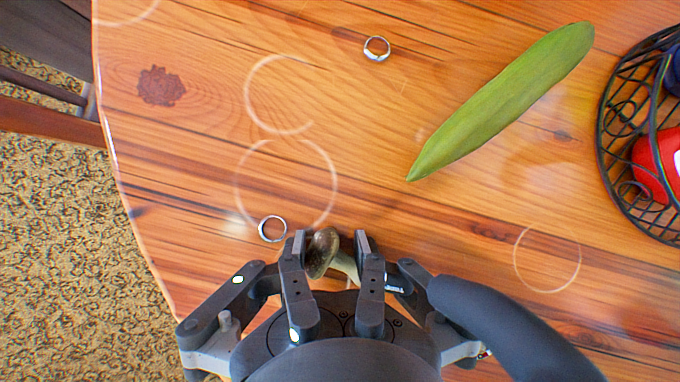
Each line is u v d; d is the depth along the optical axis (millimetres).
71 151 1182
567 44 190
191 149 210
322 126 217
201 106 210
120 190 207
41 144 1173
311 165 217
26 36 334
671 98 240
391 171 221
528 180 230
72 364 1181
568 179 233
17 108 330
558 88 232
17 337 1165
